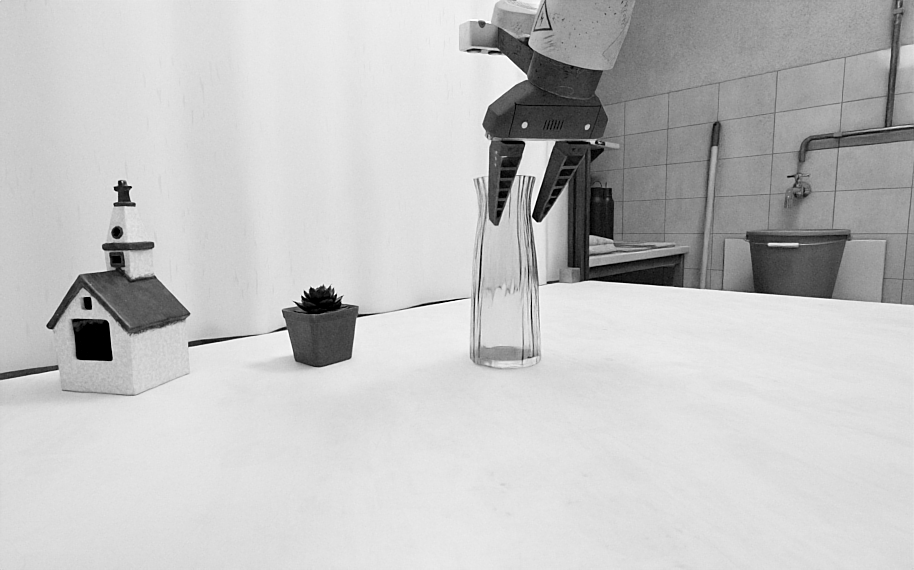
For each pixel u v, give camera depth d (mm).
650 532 249
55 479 316
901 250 1642
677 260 2042
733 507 269
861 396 428
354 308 570
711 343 618
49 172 565
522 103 420
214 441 367
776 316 774
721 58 1970
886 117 1613
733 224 1997
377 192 858
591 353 585
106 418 417
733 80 1942
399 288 908
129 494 296
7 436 385
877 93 1644
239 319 718
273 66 738
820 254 1571
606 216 2172
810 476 299
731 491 285
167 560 237
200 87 669
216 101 678
